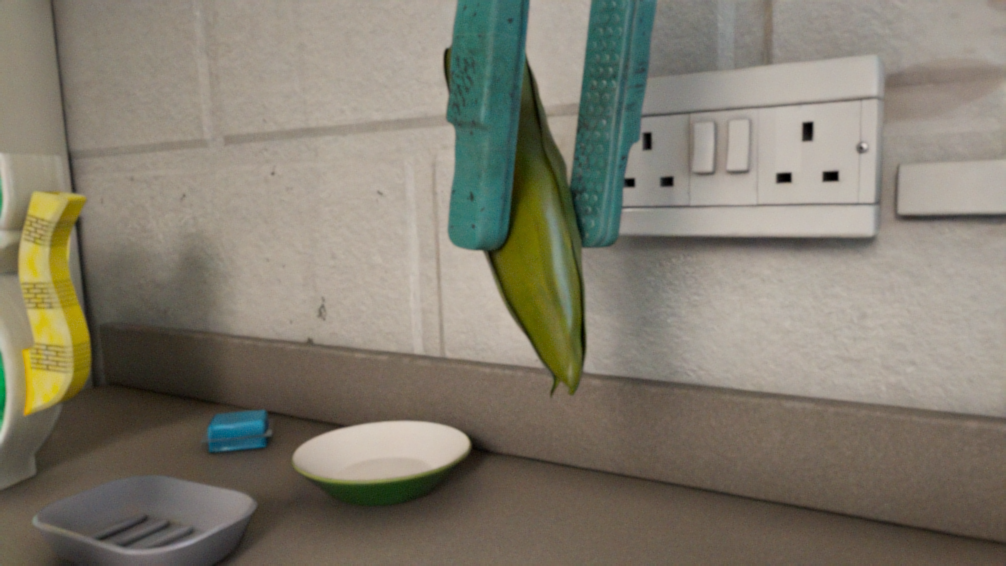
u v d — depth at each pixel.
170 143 0.712
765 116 0.400
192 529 0.418
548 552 0.394
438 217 0.564
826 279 0.431
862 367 0.428
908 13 0.395
